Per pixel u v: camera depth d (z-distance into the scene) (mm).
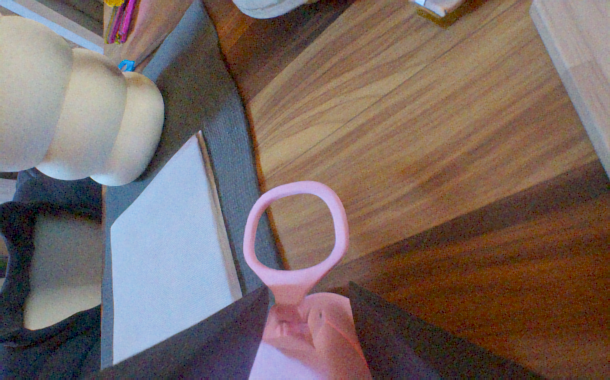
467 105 103
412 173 111
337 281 122
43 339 277
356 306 84
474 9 108
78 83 194
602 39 78
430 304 98
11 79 161
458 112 105
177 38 280
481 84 101
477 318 89
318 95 150
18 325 281
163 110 256
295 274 92
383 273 110
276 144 163
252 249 110
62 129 191
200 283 173
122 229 263
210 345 55
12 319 278
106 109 205
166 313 192
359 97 133
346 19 148
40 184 375
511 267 86
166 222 215
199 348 51
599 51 78
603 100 76
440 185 104
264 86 181
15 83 162
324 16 159
